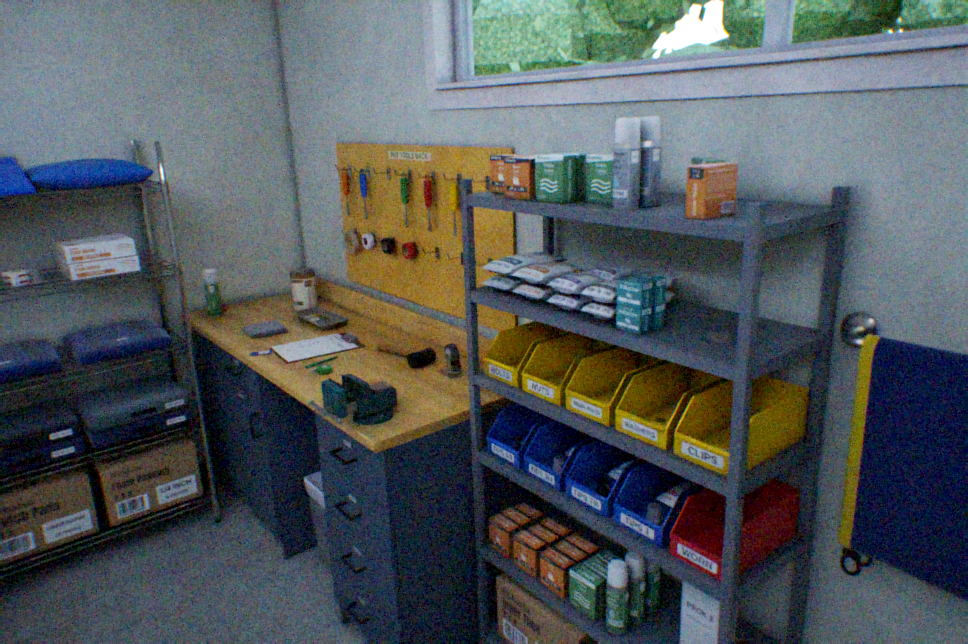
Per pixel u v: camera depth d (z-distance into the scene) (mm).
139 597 2757
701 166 1327
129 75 3028
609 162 1581
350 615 2437
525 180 1736
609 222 1516
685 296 1828
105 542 3125
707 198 1338
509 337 2067
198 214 3315
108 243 2745
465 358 2590
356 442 2110
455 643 2318
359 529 2225
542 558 2003
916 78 1318
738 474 1385
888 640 1593
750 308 1290
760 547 1566
